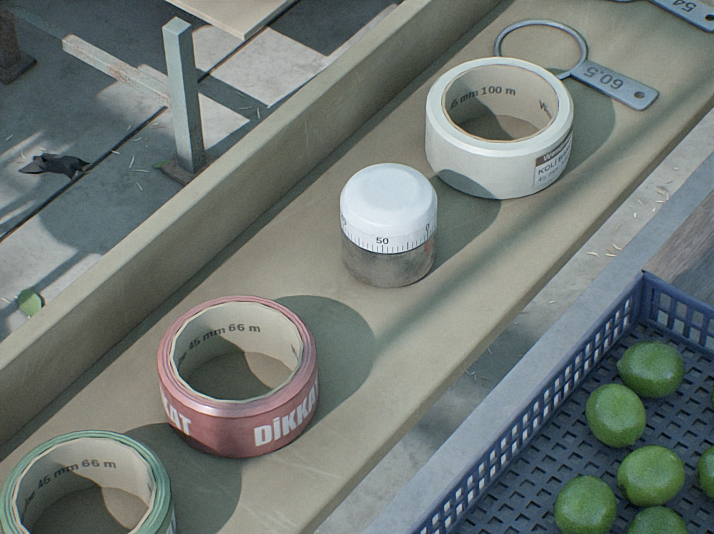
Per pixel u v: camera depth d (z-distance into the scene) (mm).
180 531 1032
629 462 1657
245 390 1101
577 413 1759
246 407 1036
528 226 1193
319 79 1203
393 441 1085
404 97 1282
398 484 2712
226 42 3419
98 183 3163
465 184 1206
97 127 3262
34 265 3031
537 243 1182
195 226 1139
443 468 1722
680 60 1305
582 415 1757
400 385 1102
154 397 1099
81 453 1029
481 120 1264
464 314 1141
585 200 1209
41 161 3185
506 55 1312
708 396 1771
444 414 2802
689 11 1336
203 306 1089
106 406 1095
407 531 1590
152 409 1092
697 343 1806
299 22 3457
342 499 1061
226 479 1056
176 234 1125
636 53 1311
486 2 1332
